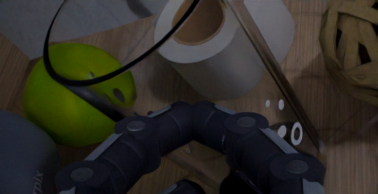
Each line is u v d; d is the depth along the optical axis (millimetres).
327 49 345
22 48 636
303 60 427
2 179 382
